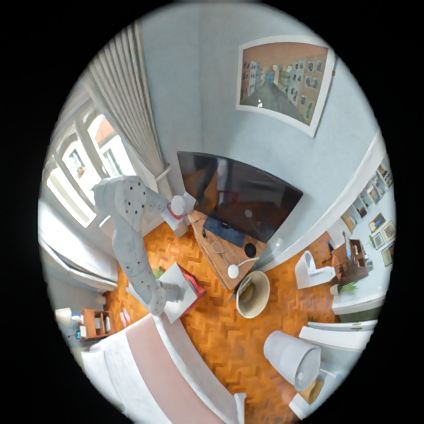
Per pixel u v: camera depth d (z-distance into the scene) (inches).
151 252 60.70
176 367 14.54
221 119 25.67
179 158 22.49
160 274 51.07
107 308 28.06
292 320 34.59
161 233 69.92
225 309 44.45
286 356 14.55
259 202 20.50
